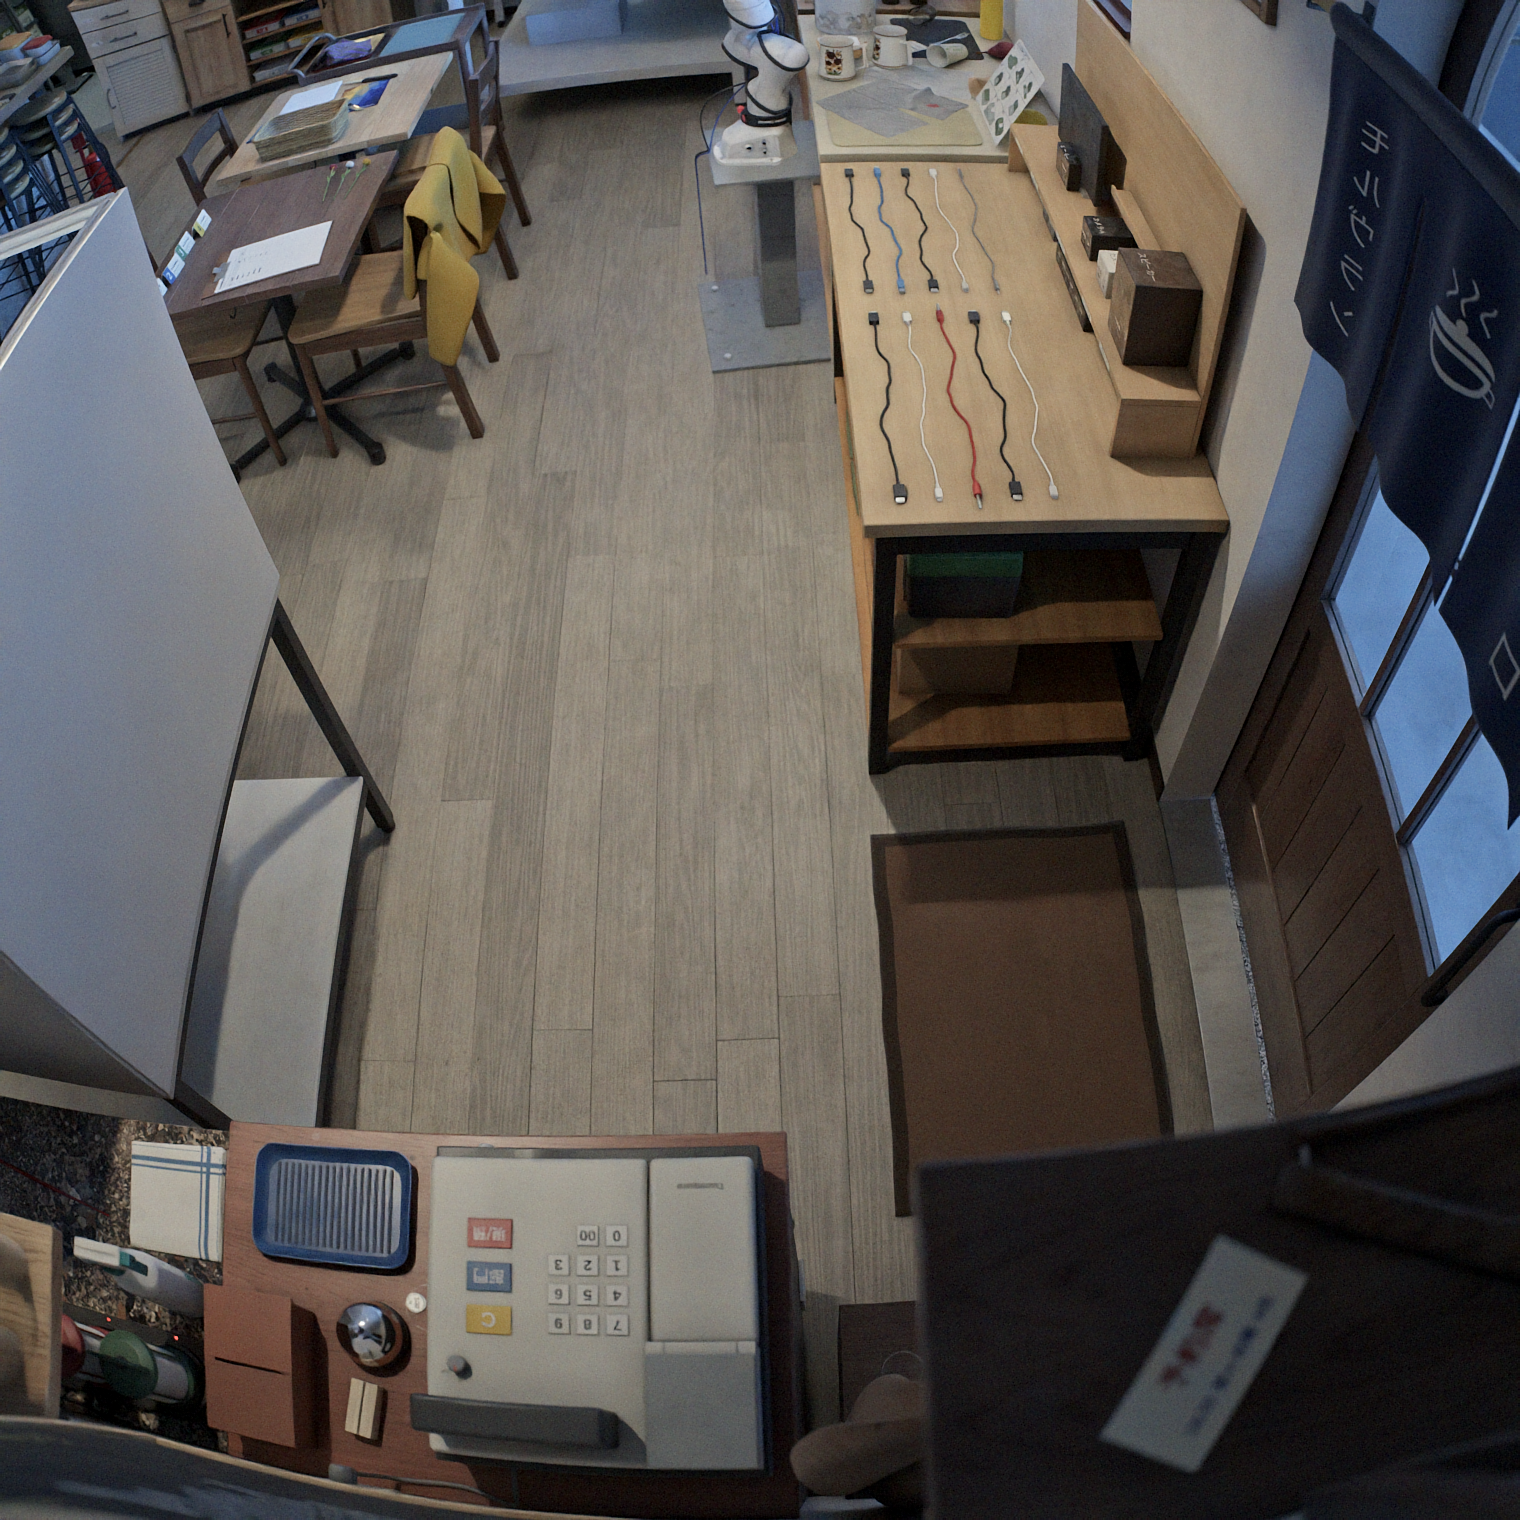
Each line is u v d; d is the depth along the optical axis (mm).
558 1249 1094
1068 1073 2259
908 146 2677
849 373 2220
